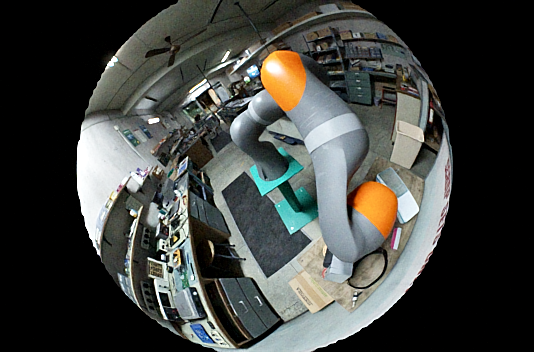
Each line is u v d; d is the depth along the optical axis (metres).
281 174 0.775
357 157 0.160
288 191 1.011
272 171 0.756
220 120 7.519
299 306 0.627
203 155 3.451
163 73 1.533
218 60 3.734
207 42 1.657
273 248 1.171
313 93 0.182
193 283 0.498
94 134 0.429
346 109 0.171
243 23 1.580
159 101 3.246
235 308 0.472
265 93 0.367
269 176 0.777
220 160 3.248
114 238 0.380
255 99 0.383
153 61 1.049
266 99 0.366
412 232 0.216
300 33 1.927
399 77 0.775
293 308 0.630
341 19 0.876
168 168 2.315
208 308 0.351
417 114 0.559
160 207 1.065
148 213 1.051
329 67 2.094
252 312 0.511
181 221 0.999
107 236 0.301
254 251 1.230
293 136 2.055
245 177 2.228
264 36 2.685
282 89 0.209
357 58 1.409
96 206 0.309
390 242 0.273
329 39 1.601
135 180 1.130
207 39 1.610
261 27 1.949
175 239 0.835
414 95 0.464
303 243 1.074
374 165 0.533
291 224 1.267
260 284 0.927
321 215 0.193
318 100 0.182
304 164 1.789
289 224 1.278
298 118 0.224
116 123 1.038
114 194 0.569
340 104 0.173
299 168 0.757
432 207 0.127
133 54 0.434
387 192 0.145
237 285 0.729
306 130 0.220
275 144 2.510
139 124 1.929
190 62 2.319
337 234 0.154
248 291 0.739
